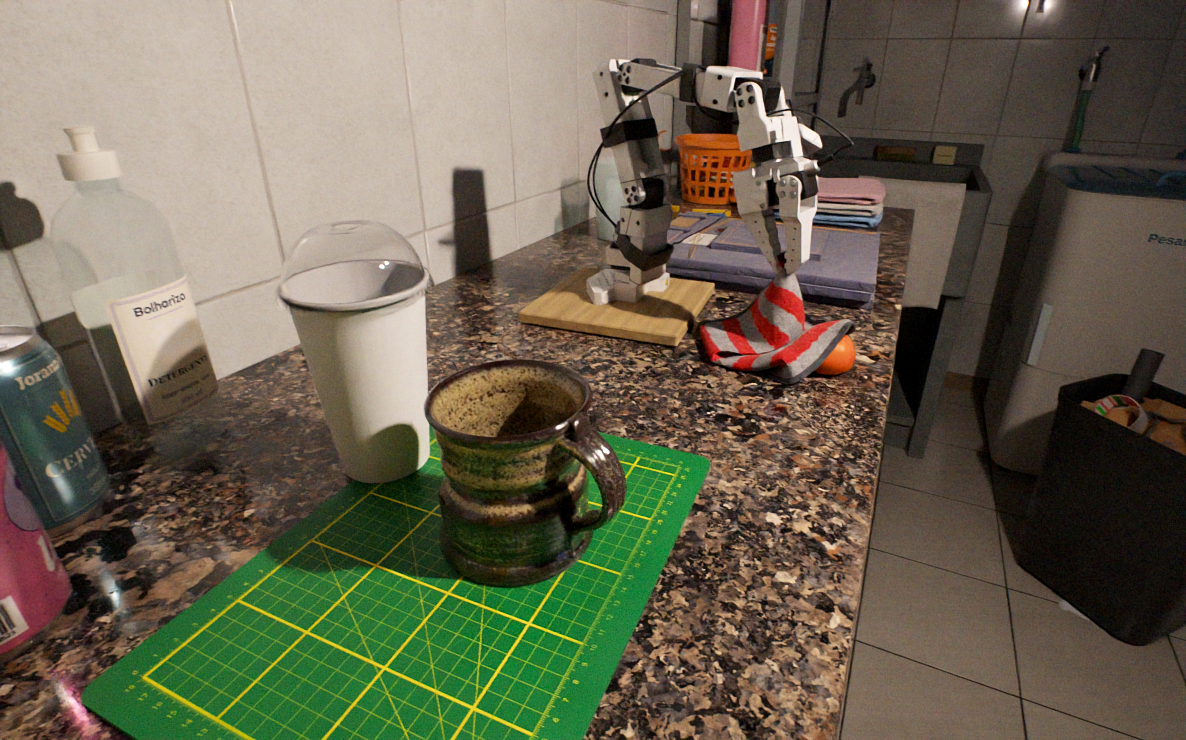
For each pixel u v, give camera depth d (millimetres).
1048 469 1442
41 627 290
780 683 281
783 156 539
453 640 298
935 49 2059
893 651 1340
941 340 1844
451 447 306
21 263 412
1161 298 1561
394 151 697
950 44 2037
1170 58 1807
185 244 509
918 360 2422
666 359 598
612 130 615
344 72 616
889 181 1709
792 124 547
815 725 263
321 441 462
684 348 621
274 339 604
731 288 781
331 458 442
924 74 2101
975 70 2032
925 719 1197
